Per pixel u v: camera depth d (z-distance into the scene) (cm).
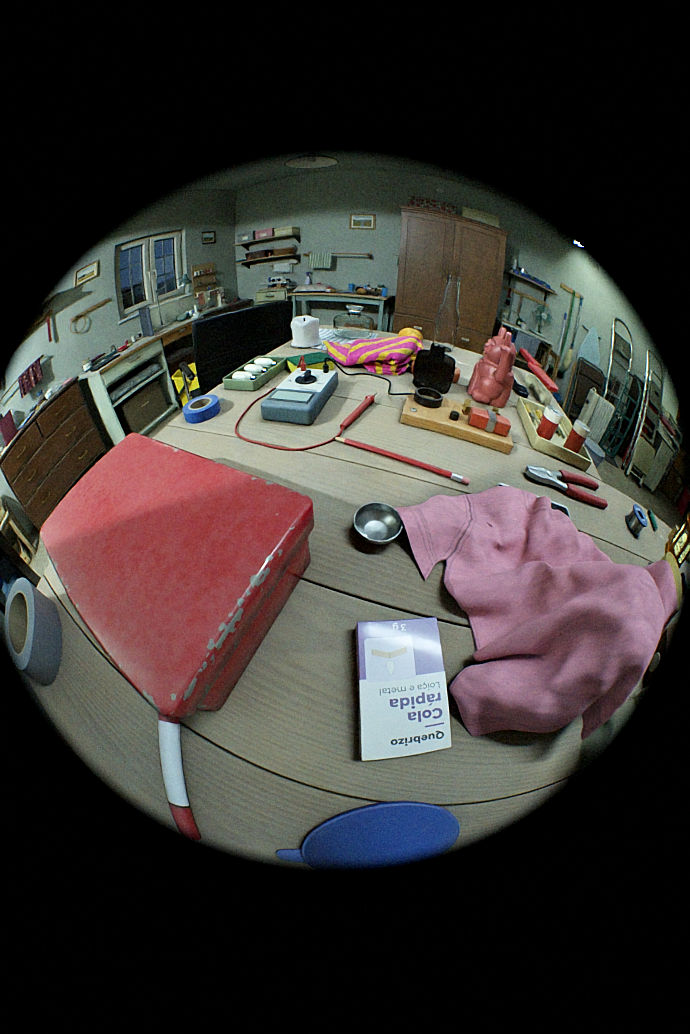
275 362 49.3
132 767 9.2
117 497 17.7
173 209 98.3
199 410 36.9
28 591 13.0
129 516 16.5
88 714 11.1
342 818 9.1
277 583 16.6
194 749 12.4
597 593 11.1
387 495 28.5
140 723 12.6
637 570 9.2
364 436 35.3
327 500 27.9
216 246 200.7
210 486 18.5
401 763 12.7
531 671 12.8
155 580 13.5
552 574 15.8
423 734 13.0
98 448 162.1
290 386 38.6
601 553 19.0
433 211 120.6
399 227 174.6
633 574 9.1
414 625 18.2
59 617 16.5
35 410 94.5
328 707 15.7
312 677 17.1
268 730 14.3
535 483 30.8
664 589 8.3
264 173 100.4
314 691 16.4
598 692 7.5
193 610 12.6
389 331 282.4
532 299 178.8
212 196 122.6
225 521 16.5
